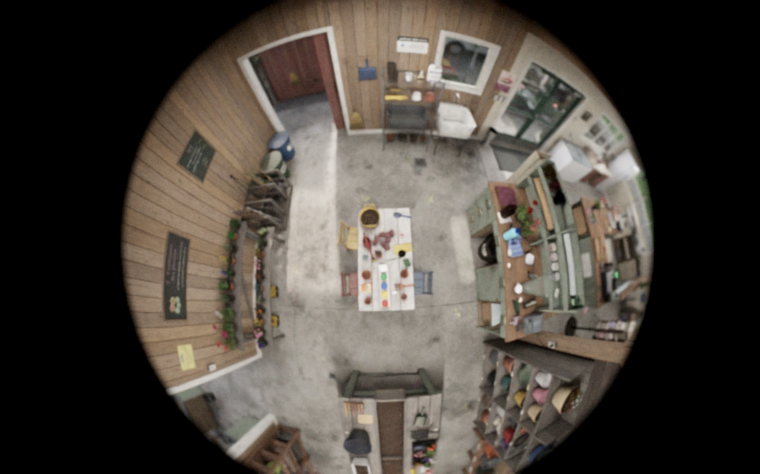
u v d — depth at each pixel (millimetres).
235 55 1015
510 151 3282
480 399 2070
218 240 1750
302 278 2629
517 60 1330
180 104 671
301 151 3179
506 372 1840
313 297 2567
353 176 3029
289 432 1817
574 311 1042
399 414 1457
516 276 1753
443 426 2027
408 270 2165
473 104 2431
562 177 3062
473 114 2666
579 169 2571
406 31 1273
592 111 1443
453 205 2927
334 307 2542
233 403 1919
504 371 1846
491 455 1244
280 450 1268
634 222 1976
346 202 2915
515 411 1273
